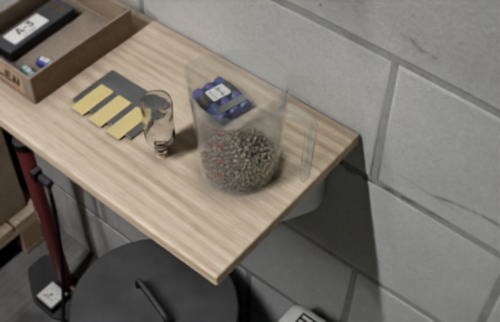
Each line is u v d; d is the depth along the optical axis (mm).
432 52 878
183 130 1047
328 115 1074
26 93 1074
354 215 1175
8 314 1958
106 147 1026
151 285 1466
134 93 1089
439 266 1110
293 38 1025
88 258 2080
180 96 1091
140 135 1040
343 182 1144
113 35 1141
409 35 886
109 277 1477
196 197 971
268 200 969
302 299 1448
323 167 1006
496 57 821
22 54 1139
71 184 1884
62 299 1816
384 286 1240
